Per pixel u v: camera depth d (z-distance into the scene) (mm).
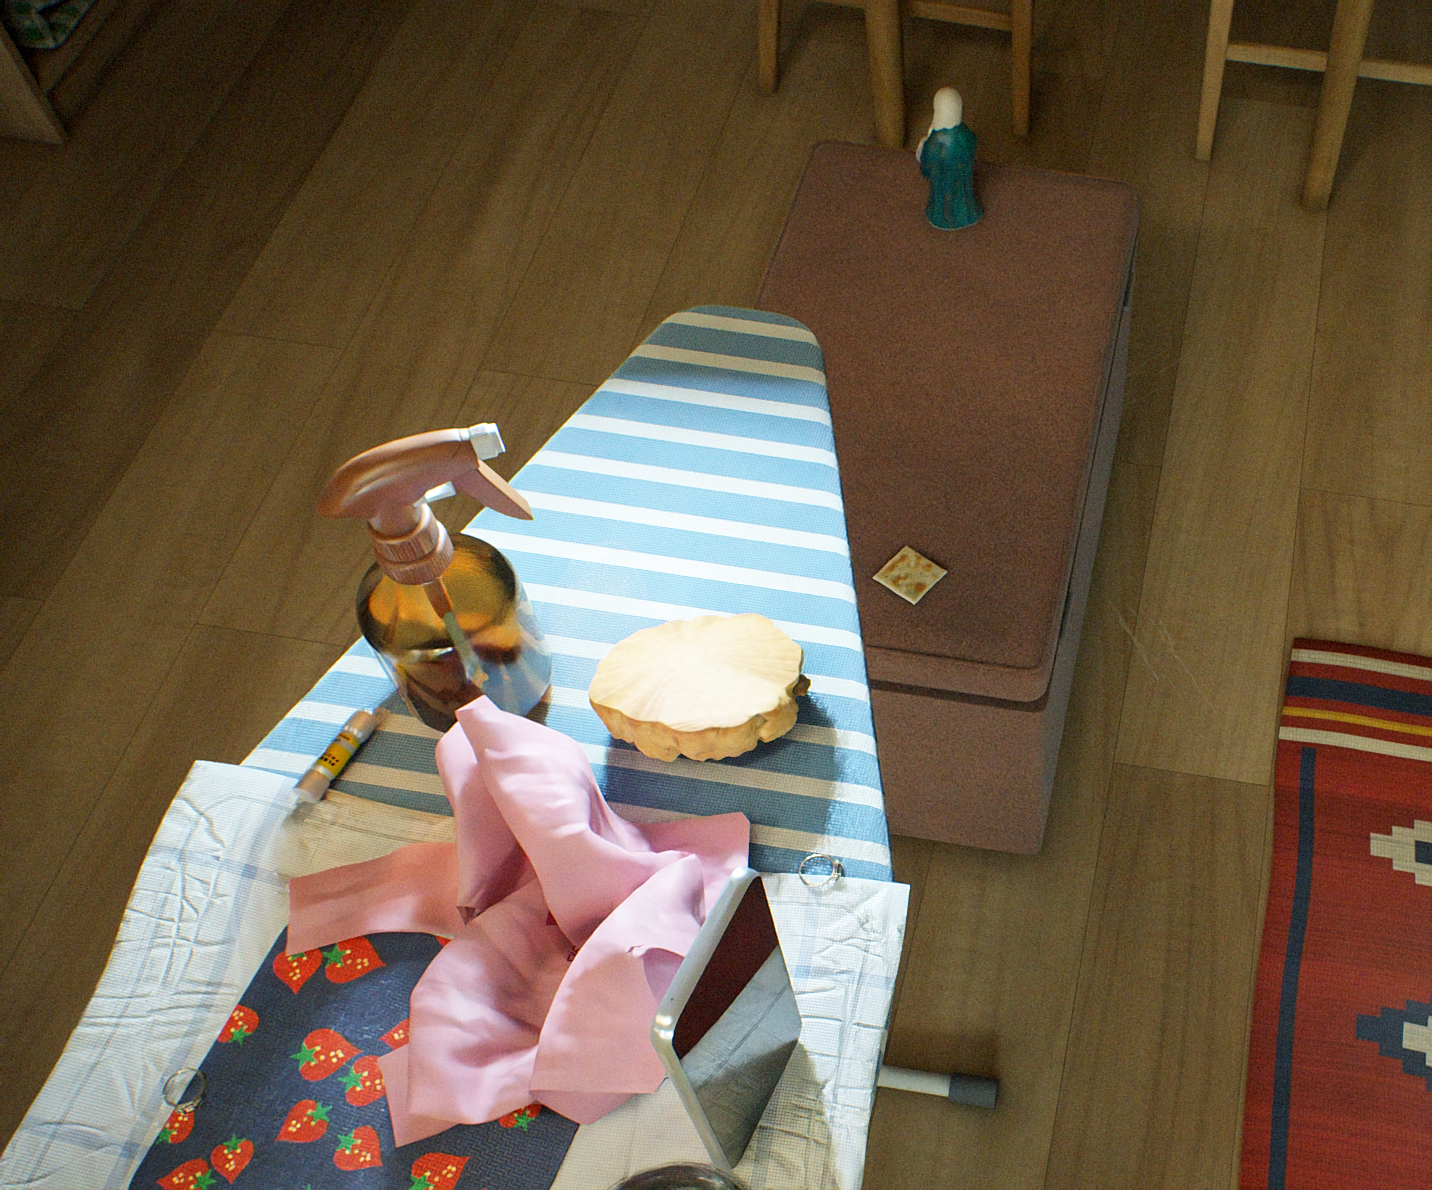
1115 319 1729
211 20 2522
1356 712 1935
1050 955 1754
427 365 2162
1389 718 1933
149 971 747
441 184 2351
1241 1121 1666
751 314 991
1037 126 2486
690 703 789
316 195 2325
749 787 816
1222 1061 1700
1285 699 1940
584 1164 711
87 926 1716
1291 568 2053
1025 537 1549
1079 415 1639
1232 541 2072
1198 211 2402
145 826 1781
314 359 2158
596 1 2595
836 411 1621
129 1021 734
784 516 909
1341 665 1970
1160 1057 1699
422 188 2344
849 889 788
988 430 1618
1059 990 1733
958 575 1520
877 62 2309
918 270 1738
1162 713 1927
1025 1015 1716
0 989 1674
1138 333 2261
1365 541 2083
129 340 2159
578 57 2519
